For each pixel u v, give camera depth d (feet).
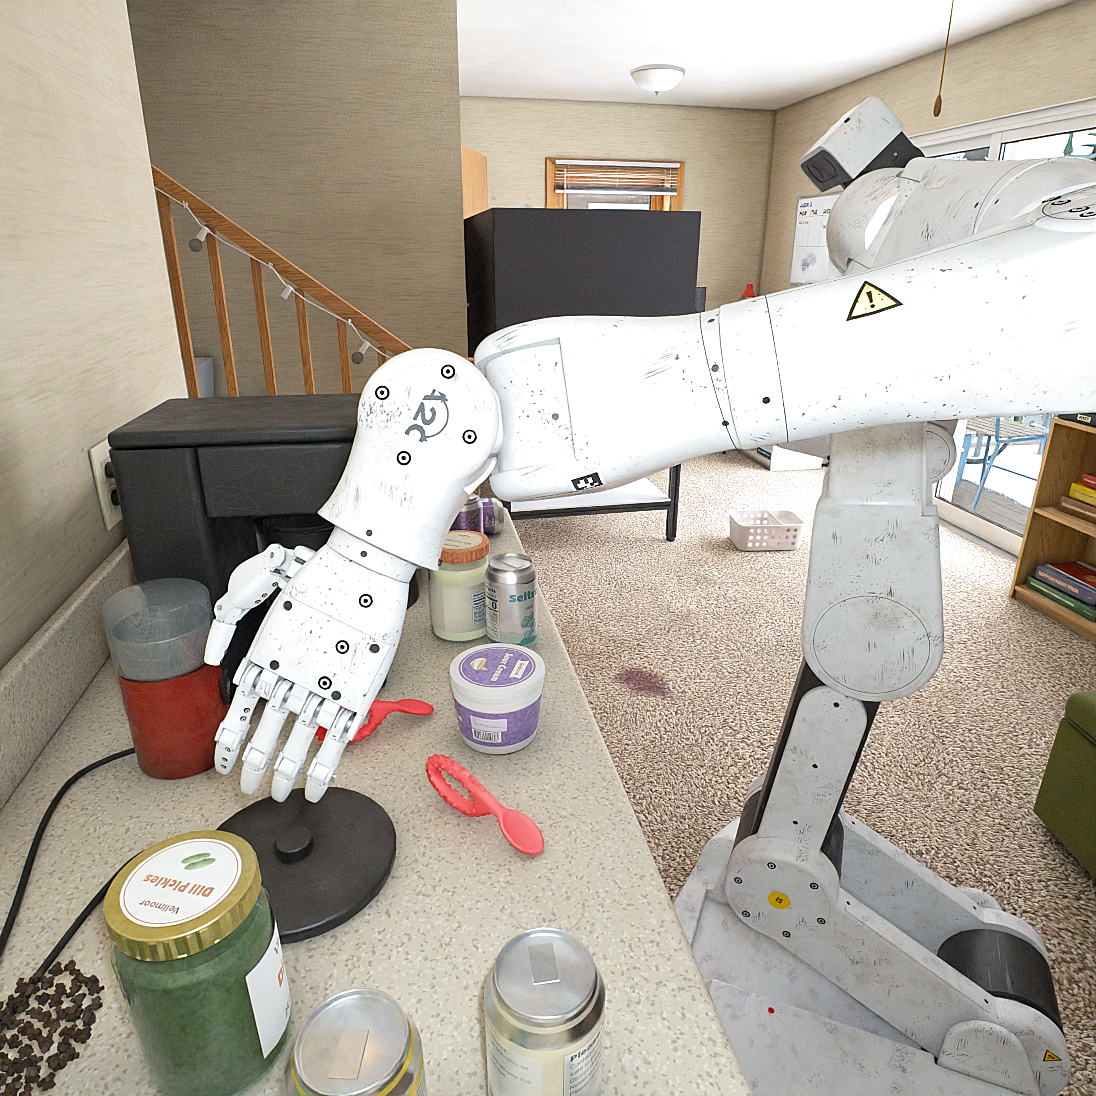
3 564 2.406
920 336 1.115
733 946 4.049
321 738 2.427
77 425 3.019
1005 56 11.171
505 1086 1.267
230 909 1.322
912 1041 3.533
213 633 1.512
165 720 2.248
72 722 2.608
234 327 10.456
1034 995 3.189
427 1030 1.574
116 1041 1.537
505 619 2.973
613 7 10.668
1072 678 8.457
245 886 1.369
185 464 2.375
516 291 10.462
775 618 9.877
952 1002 3.144
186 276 10.106
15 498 2.506
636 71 14.059
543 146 17.489
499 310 10.504
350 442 2.441
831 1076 3.141
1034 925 5.294
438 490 1.317
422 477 1.299
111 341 3.424
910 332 1.118
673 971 1.711
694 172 18.347
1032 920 5.335
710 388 1.235
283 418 2.508
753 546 12.070
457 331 11.066
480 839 2.104
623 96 16.791
